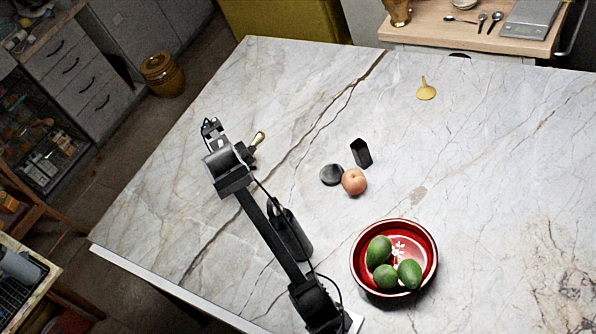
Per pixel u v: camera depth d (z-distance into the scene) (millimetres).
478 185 1444
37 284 1968
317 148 1736
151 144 3498
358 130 1726
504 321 1194
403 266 1266
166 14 3777
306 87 1952
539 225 1312
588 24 2084
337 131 1755
